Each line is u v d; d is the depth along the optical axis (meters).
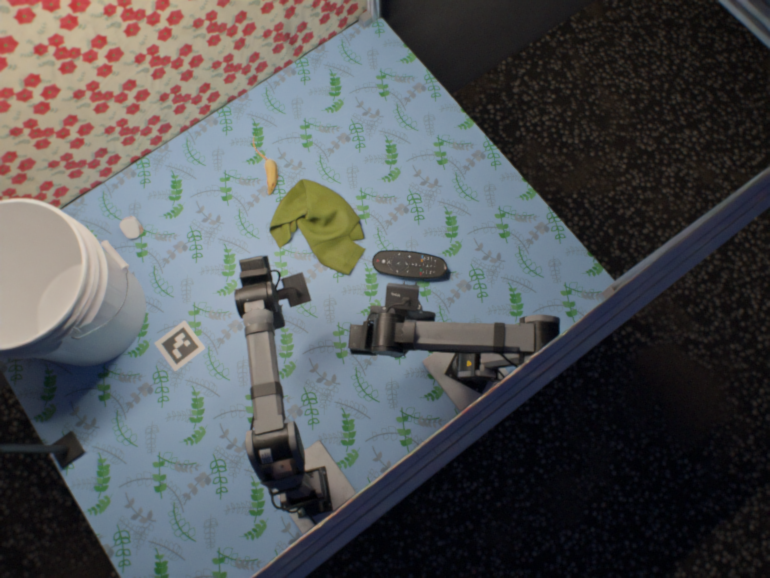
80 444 1.417
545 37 2.769
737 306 2.428
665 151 2.612
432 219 1.567
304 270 1.532
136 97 1.429
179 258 1.542
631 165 2.595
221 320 1.498
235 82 1.607
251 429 1.092
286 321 1.497
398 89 1.670
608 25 2.784
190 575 1.344
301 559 0.583
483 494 2.242
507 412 0.613
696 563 2.176
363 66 1.690
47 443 1.422
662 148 2.616
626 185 2.571
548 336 1.036
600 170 2.590
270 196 1.587
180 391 1.452
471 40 2.385
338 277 1.527
